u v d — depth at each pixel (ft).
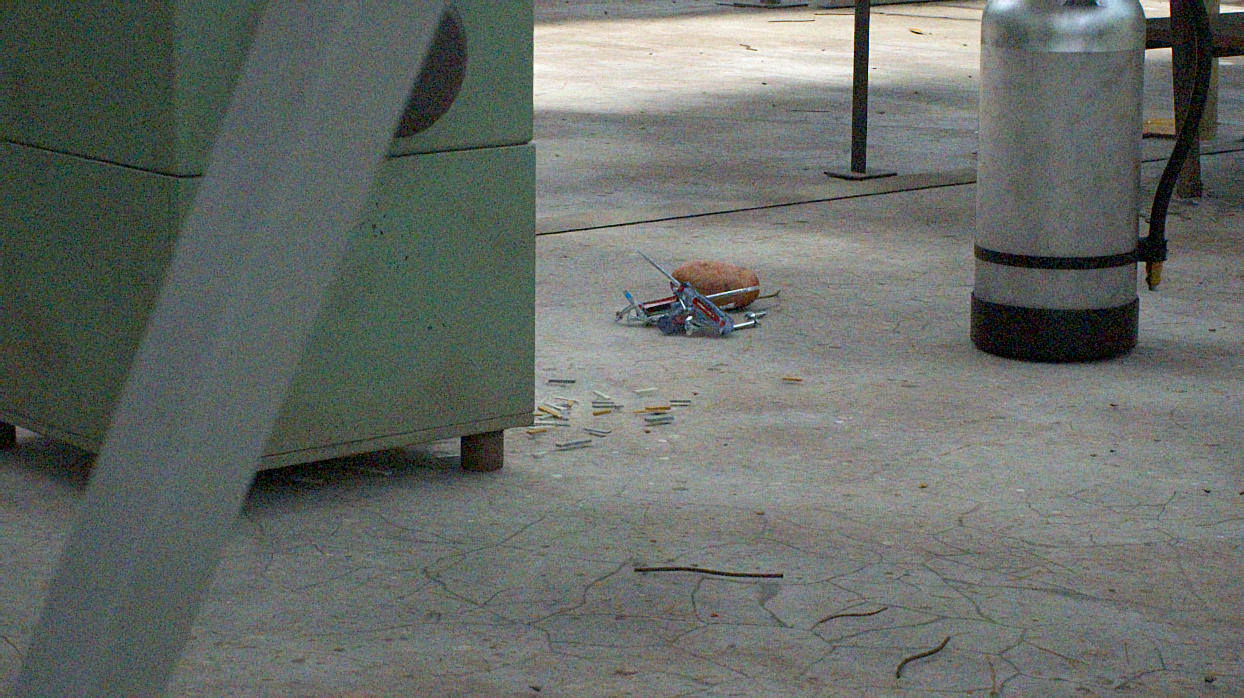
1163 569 8.532
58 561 8.506
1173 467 9.708
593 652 7.720
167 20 8.562
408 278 9.174
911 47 22.272
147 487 1.914
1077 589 8.326
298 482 9.410
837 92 19.510
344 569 8.453
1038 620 8.034
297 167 1.763
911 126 17.902
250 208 1.792
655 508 9.140
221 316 1.829
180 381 1.871
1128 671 7.607
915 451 9.887
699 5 25.410
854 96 15.786
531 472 9.564
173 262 1.862
